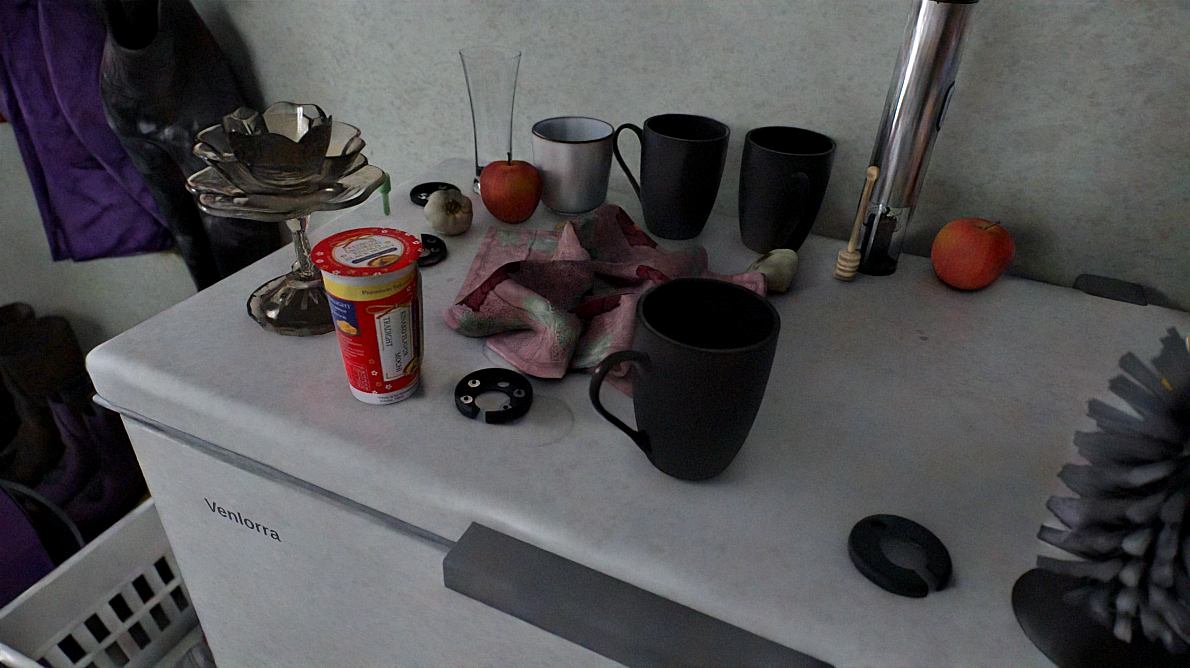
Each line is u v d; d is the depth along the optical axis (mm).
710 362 410
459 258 719
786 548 436
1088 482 364
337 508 530
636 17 862
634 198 860
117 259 1544
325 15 1039
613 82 912
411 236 510
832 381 577
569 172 769
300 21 1062
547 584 425
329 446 497
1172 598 345
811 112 833
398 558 527
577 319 582
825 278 717
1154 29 678
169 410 551
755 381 428
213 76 1083
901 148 658
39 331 1597
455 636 547
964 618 402
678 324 490
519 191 750
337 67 1074
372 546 534
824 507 465
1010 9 714
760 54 826
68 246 1304
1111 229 769
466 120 1027
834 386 572
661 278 624
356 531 533
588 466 486
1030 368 603
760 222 727
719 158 722
